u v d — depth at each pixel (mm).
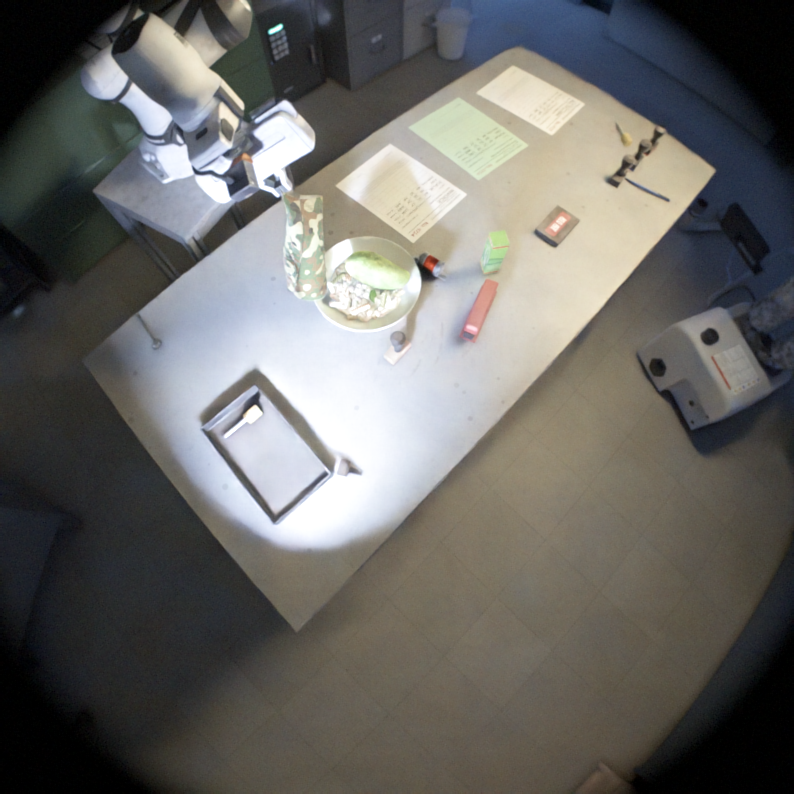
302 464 838
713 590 1562
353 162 1094
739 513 1659
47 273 2051
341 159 1097
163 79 444
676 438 1767
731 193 2230
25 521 1330
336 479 833
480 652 1512
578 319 945
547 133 1135
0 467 1722
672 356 1656
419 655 1510
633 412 1805
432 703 1455
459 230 1021
